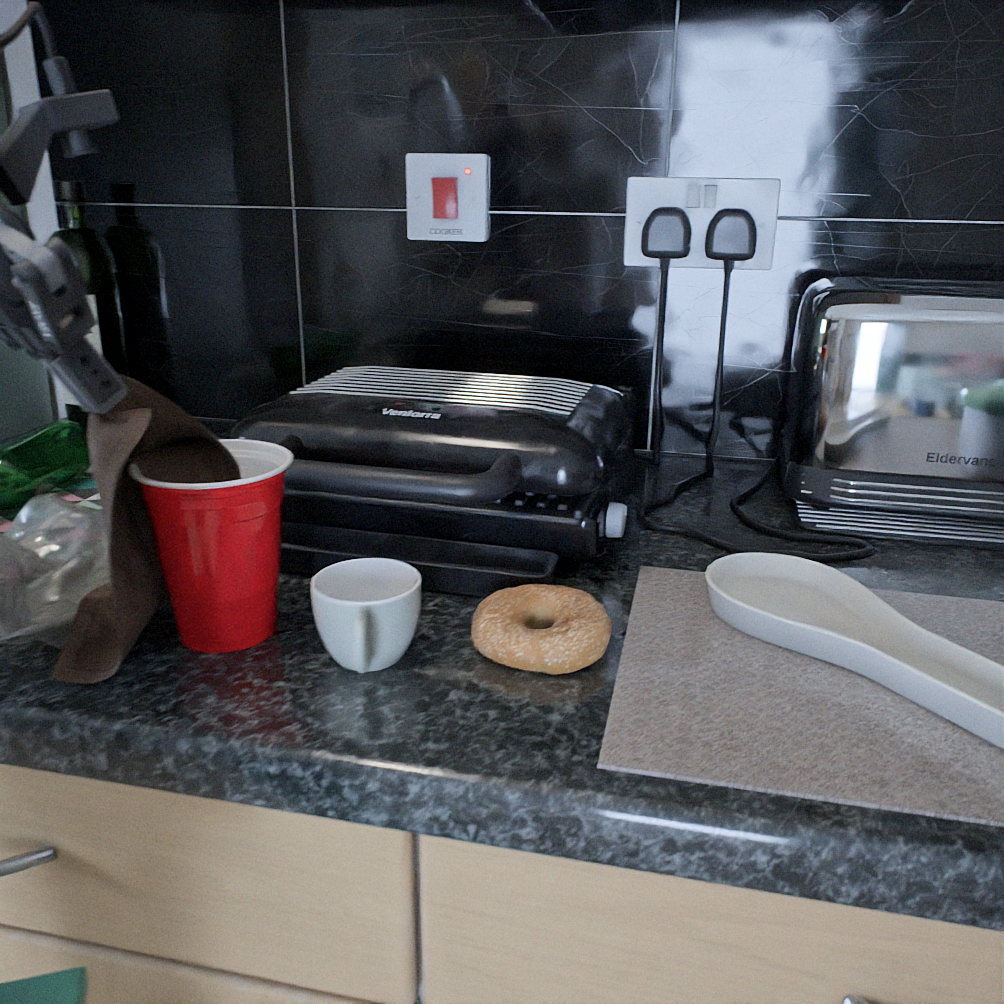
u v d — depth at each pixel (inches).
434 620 24.04
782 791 17.37
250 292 40.81
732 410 37.72
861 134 33.50
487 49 35.41
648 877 18.35
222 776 18.97
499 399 28.15
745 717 19.72
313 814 18.76
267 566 22.07
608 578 26.70
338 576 22.43
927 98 32.68
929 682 19.72
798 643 22.24
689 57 33.95
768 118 34.01
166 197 40.26
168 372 43.01
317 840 19.98
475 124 36.39
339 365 40.97
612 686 21.03
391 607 20.61
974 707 18.90
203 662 21.83
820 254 35.09
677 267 36.11
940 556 28.57
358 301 39.82
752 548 28.36
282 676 21.27
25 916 22.93
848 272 35.07
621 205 36.14
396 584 22.65
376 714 19.82
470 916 19.70
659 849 17.14
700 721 19.55
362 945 20.68
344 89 37.09
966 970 17.40
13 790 21.59
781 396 37.11
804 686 20.96
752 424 37.72
